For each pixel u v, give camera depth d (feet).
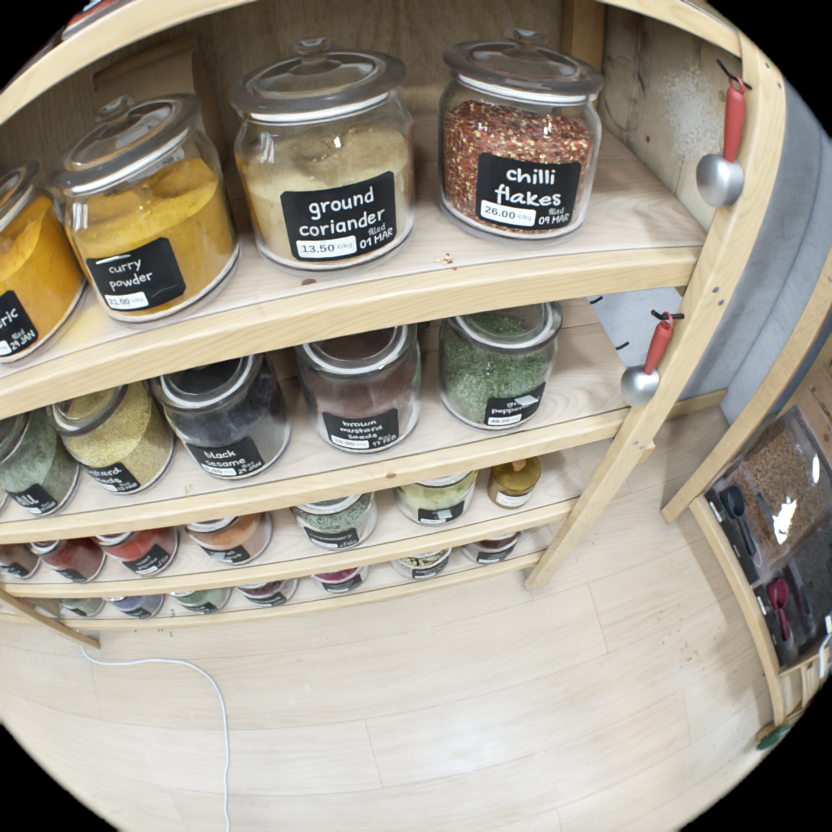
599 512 2.601
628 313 3.216
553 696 3.328
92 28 0.463
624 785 2.749
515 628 3.665
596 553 3.951
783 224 2.662
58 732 2.885
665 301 3.182
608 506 4.170
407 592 3.329
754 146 0.839
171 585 2.512
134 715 3.194
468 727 3.243
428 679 3.478
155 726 3.163
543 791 2.853
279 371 2.179
